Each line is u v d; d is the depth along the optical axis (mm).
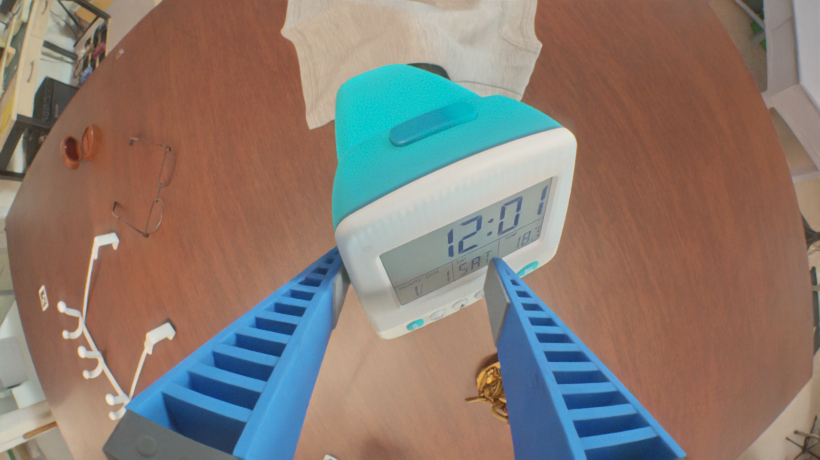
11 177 897
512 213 129
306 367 85
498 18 375
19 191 532
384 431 410
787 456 962
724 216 366
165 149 449
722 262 365
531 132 108
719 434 352
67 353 488
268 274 427
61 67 1425
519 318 101
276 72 431
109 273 463
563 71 394
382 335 160
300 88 427
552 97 395
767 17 545
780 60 500
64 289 486
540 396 74
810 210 1022
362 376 414
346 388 416
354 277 117
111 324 463
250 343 78
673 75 376
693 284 372
